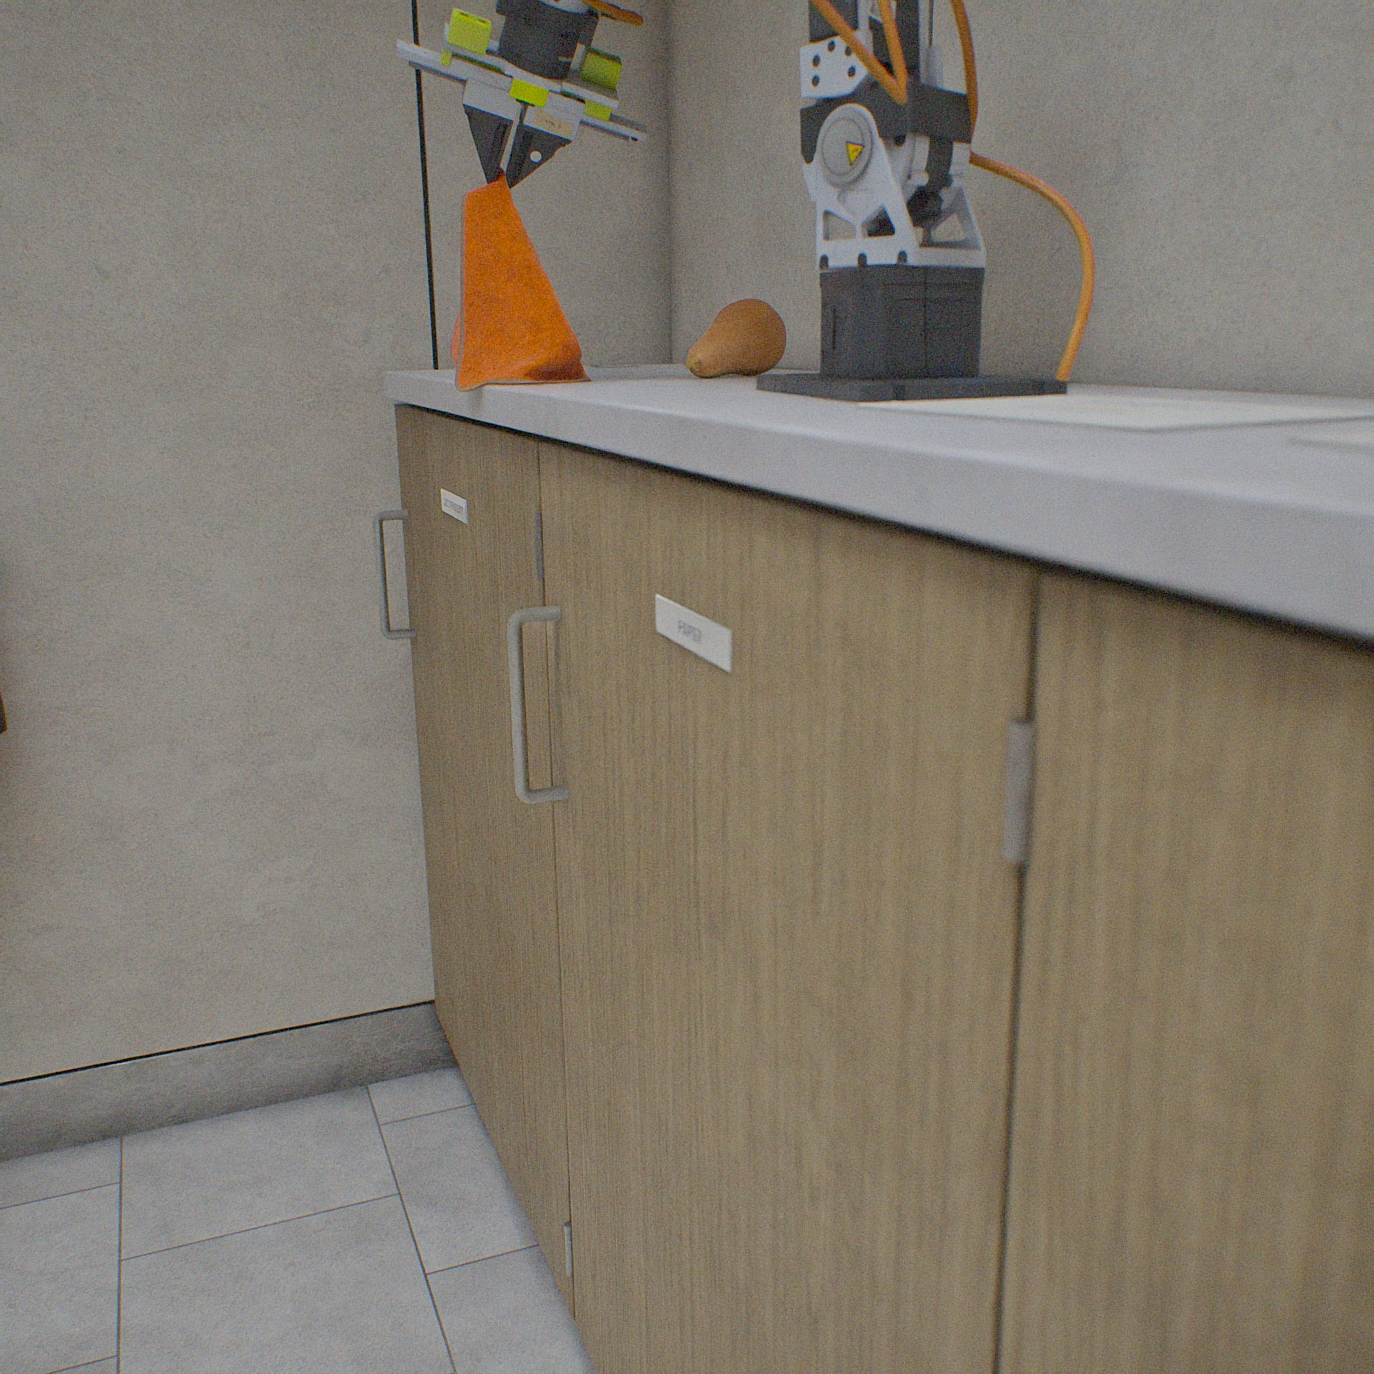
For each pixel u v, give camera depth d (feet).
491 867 4.338
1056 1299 1.587
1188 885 1.300
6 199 4.601
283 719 5.356
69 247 4.704
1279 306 2.614
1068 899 1.481
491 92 3.430
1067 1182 1.540
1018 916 1.589
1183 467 1.322
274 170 4.888
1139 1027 1.391
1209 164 2.742
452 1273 4.675
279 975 5.593
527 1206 4.381
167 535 5.039
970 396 2.509
